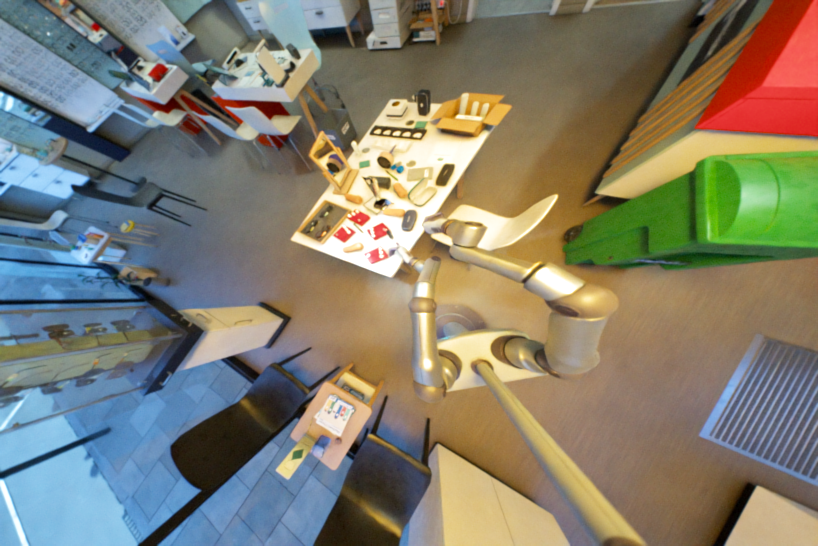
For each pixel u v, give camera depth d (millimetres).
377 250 932
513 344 619
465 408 1345
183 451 933
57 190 3238
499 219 1133
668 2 1622
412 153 1050
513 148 1680
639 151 1011
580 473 258
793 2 683
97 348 767
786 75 590
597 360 397
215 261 2303
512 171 1636
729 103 670
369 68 2377
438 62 2117
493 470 1233
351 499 970
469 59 2018
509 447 1239
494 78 1888
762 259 742
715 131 749
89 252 2211
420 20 2128
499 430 1271
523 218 944
